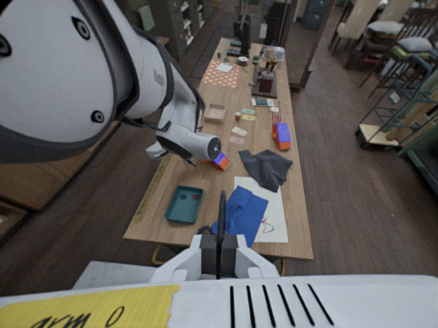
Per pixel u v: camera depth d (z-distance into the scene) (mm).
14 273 1214
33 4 63
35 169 1327
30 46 63
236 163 784
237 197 676
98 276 462
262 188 717
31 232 1362
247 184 721
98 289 53
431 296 59
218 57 1424
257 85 1205
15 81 63
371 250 1551
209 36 4308
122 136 2043
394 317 50
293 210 673
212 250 90
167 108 409
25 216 1388
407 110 2102
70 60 74
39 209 1378
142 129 2151
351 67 3938
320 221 1665
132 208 1542
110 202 1554
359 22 3897
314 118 2711
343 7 7703
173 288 53
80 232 1387
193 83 2943
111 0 161
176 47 3133
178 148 430
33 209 1374
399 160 2315
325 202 1801
